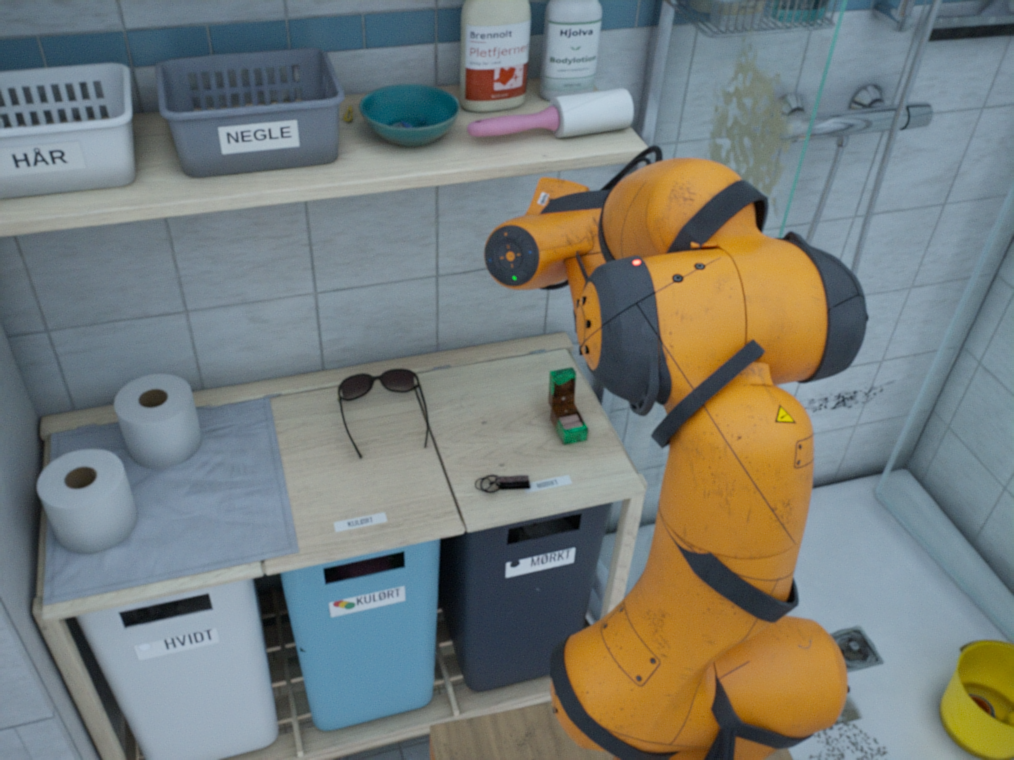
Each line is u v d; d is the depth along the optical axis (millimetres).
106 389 1555
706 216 747
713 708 787
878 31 1554
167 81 1204
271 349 1602
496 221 1571
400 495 1455
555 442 1555
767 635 819
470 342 1725
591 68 1337
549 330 1764
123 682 1483
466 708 1826
